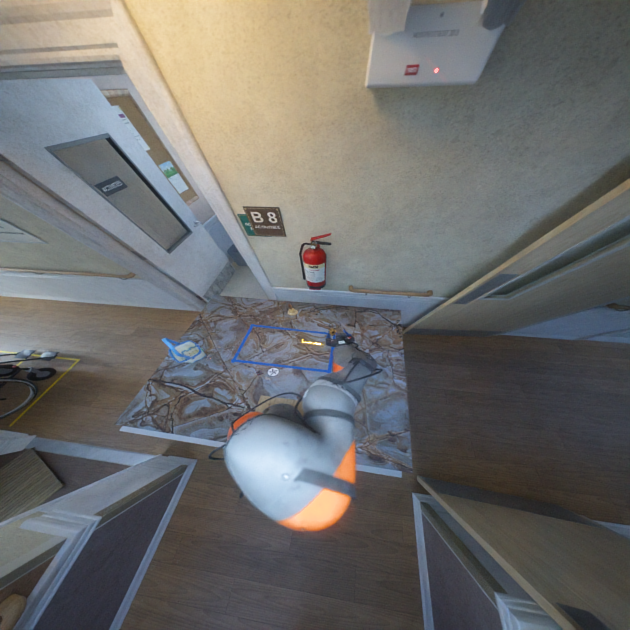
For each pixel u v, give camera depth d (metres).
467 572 0.824
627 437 1.498
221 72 0.492
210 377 1.073
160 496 1.174
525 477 1.366
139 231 1.462
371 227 0.913
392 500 1.308
